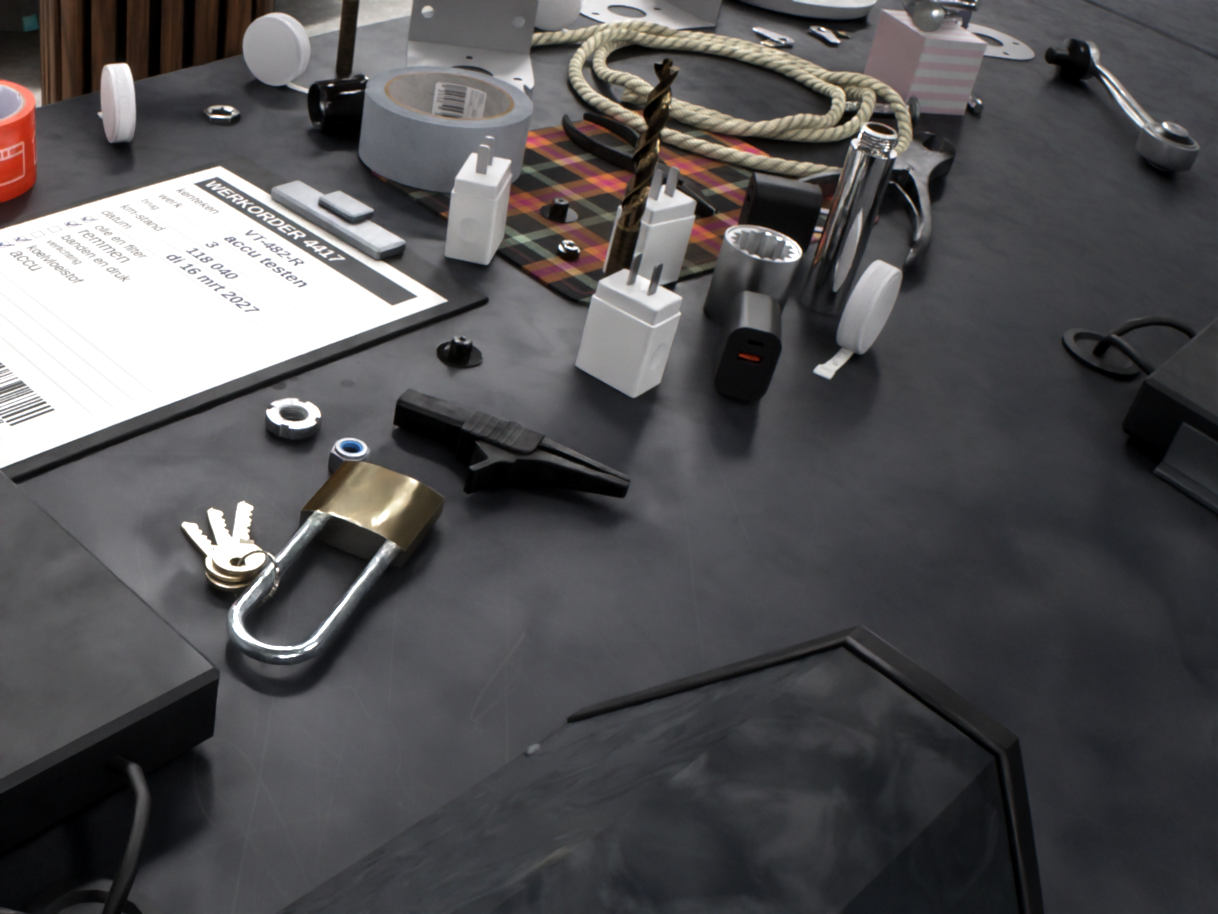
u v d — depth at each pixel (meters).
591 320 0.666
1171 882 0.441
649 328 0.639
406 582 0.567
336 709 0.515
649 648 0.536
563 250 0.767
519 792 0.433
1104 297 0.765
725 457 0.631
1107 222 0.850
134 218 0.803
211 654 0.538
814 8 1.121
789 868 0.327
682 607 0.554
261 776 0.492
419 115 0.811
